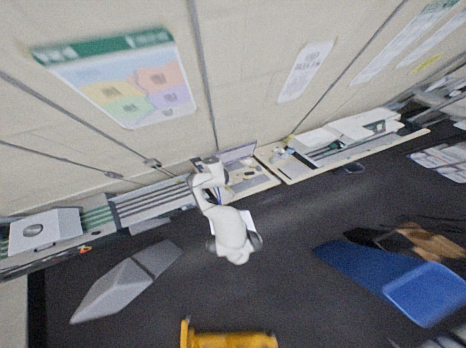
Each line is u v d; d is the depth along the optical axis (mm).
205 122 693
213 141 907
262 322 1182
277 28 404
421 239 1314
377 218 1566
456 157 1624
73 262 1489
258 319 1192
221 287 1317
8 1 225
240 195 1052
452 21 636
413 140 2118
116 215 926
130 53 340
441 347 1040
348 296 1240
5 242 832
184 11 305
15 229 725
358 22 476
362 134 964
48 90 351
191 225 1628
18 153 488
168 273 1395
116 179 927
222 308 1240
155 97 472
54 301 1325
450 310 1163
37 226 720
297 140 1036
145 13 288
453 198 1639
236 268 1389
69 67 324
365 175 1852
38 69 310
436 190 1699
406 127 1257
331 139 1075
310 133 1055
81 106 415
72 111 420
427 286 797
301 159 1143
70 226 771
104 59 333
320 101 885
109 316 1250
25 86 324
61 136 485
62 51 297
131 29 302
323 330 1140
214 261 1429
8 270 759
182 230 1603
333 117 1286
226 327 1177
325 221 1577
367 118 1055
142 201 965
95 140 555
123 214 924
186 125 664
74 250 818
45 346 1162
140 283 820
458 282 745
